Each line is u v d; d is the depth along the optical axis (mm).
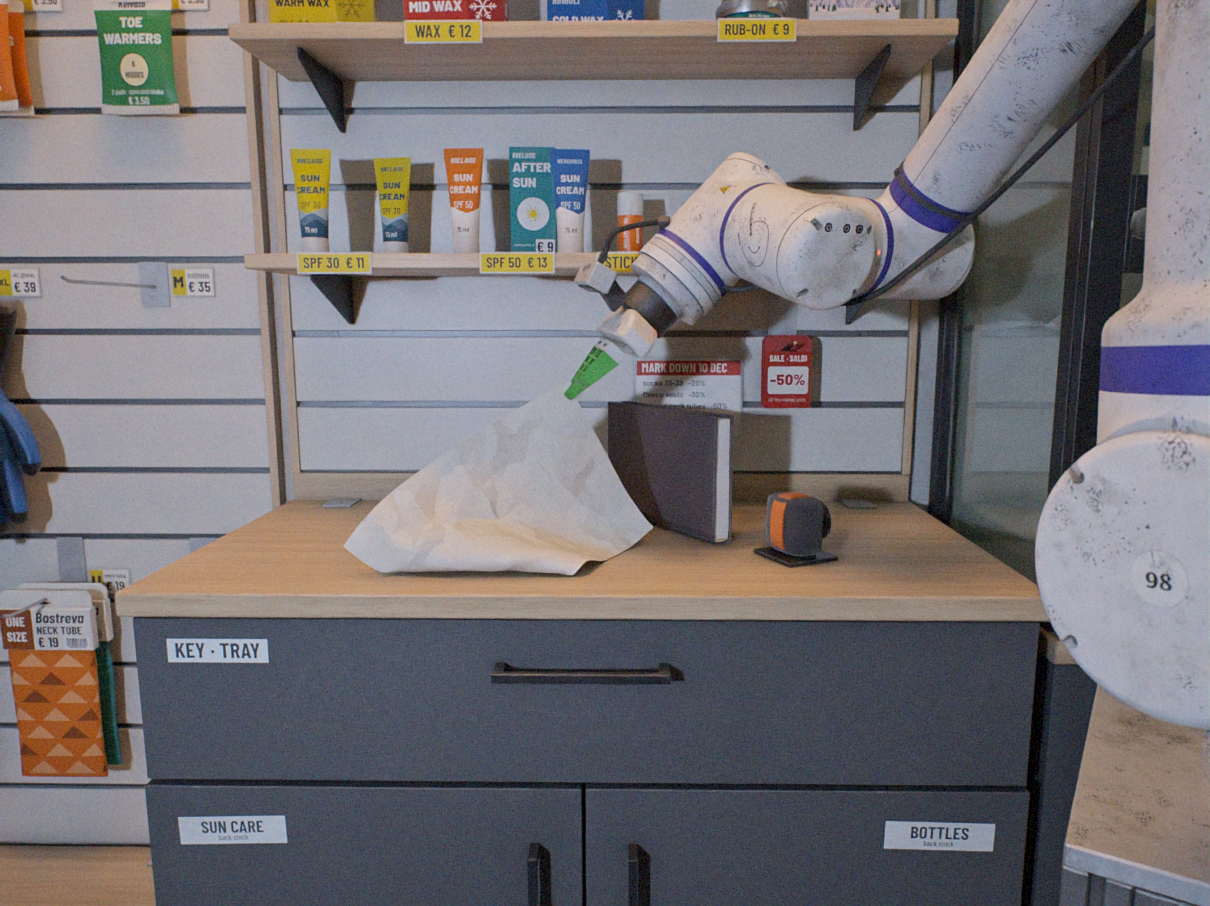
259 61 1186
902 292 880
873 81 1069
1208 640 431
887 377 1222
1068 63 701
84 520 1274
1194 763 655
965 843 868
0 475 1186
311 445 1250
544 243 1143
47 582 1290
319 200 1059
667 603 823
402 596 826
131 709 1320
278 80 1171
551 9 1095
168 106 1144
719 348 1219
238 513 1268
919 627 833
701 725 853
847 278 804
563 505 976
